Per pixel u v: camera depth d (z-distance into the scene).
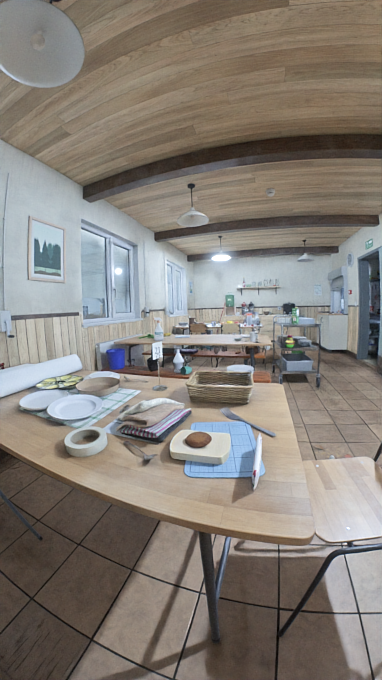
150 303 3.898
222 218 3.412
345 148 1.347
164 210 3.051
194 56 0.832
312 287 5.537
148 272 3.813
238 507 0.327
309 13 0.519
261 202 2.799
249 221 3.437
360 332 3.817
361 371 3.125
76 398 0.786
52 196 1.809
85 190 2.174
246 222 3.454
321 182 2.136
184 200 2.762
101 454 0.491
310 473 0.703
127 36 0.685
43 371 1.033
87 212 2.301
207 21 0.626
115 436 0.577
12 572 0.576
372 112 1.035
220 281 6.332
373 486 0.566
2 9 0.283
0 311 1.389
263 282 5.951
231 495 0.357
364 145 1.288
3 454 1.356
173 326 4.839
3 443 0.491
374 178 1.853
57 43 0.488
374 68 0.709
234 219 3.450
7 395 0.843
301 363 2.766
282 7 0.517
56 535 0.812
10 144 1.294
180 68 0.911
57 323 1.988
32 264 1.676
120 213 2.933
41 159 1.582
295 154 1.527
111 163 1.839
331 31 0.579
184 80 1.001
